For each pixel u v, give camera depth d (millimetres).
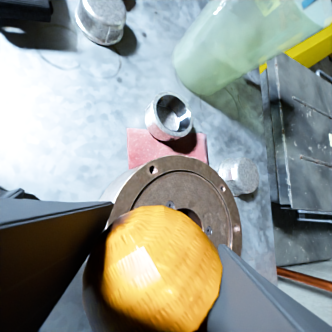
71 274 70
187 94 321
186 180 211
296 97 482
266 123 488
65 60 237
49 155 210
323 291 507
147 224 71
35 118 210
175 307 57
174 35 332
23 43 218
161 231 68
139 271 60
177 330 57
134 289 58
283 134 427
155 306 57
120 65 272
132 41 289
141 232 68
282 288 513
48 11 203
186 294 59
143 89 282
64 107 226
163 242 65
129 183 178
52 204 56
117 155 246
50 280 57
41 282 53
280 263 593
